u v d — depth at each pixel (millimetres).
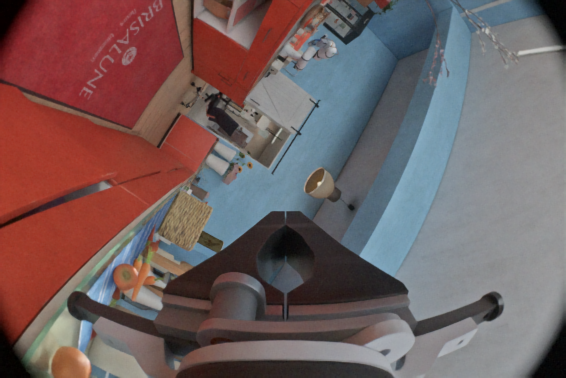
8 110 236
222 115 3277
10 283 82
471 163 2217
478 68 2540
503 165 1731
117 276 335
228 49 1686
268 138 11279
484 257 1546
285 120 4487
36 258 145
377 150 4340
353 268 74
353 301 59
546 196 1060
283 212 132
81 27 522
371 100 5250
